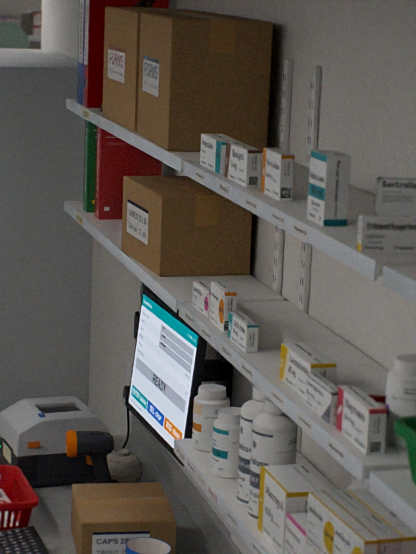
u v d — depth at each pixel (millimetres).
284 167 2350
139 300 4169
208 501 3346
